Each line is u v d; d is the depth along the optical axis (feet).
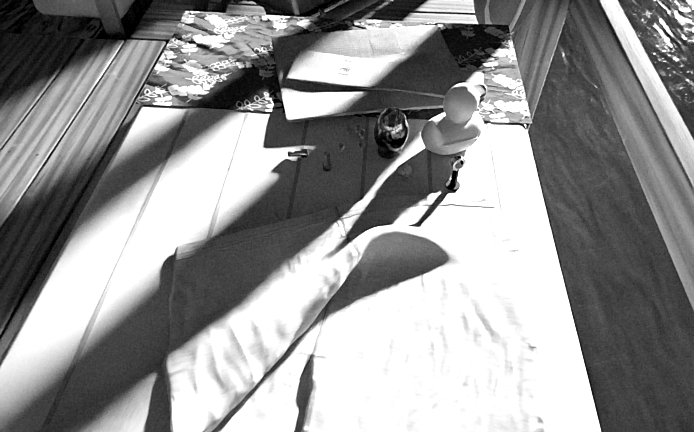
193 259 1.928
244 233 2.010
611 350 5.832
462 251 1.956
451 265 1.917
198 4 5.118
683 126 2.489
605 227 7.007
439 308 1.798
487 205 2.120
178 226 2.058
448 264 1.919
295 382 1.630
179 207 2.124
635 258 6.673
